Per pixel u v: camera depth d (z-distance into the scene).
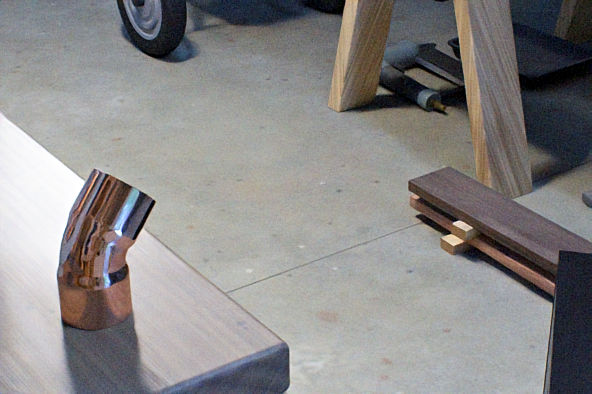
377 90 2.845
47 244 0.512
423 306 2.118
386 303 2.127
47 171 0.564
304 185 2.479
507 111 2.385
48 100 2.834
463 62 2.362
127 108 2.791
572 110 2.739
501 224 2.182
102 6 3.319
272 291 2.165
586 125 2.676
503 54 2.364
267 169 2.538
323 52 3.033
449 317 2.089
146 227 2.354
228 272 2.218
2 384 0.434
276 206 2.411
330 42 3.084
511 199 2.255
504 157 2.394
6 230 0.522
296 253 2.267
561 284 1.223
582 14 2.986
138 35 3.049
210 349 0.449
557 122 2.691
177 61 3.004
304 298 2.145
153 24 2.979
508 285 2.166
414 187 2.312
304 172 2.524
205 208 2.410
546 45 3.004
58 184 0.554
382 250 2.270
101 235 0.450
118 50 3.068
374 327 2.069
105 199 0.450
